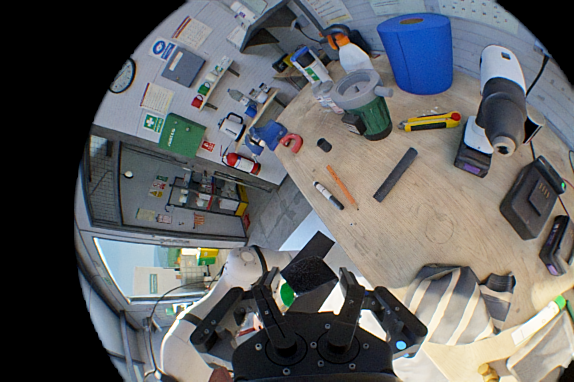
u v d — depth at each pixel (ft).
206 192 5.733
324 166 1.423
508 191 0.607
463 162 0.721
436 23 0.299
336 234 1.257
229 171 4.395
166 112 1.541
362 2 0.486
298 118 1.830
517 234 0.552
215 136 3.189
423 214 0.930
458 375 0.545
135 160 2.875
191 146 2.585
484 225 0.699
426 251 0.890
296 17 0.967
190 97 1.819
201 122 2.566
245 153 4.348
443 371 0.623
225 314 0.203
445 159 0.871
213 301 0.639
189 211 5.382
